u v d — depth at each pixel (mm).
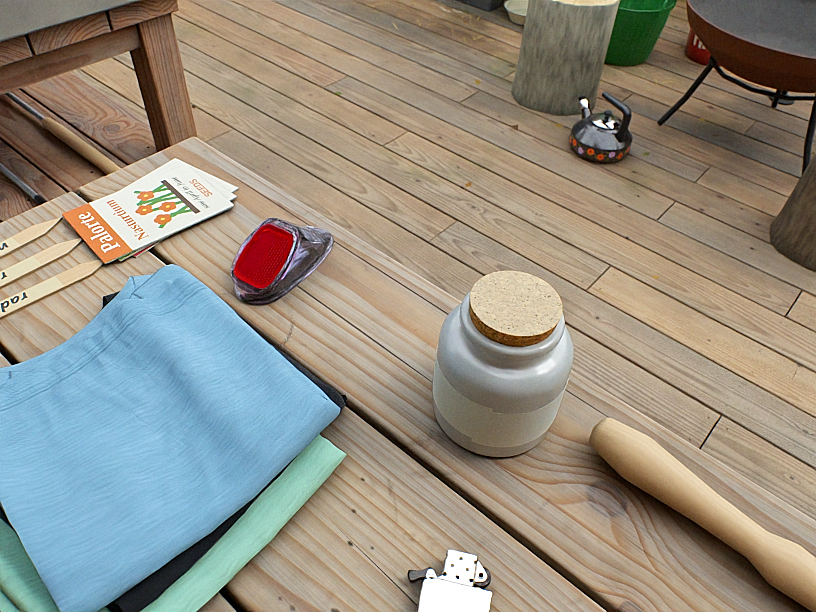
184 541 329
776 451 1451
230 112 2382
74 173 1281
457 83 2611
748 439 1471
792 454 1449
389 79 2610
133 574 313
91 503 333
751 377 1599
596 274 1841
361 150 2239
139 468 353
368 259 523
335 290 496
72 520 325
